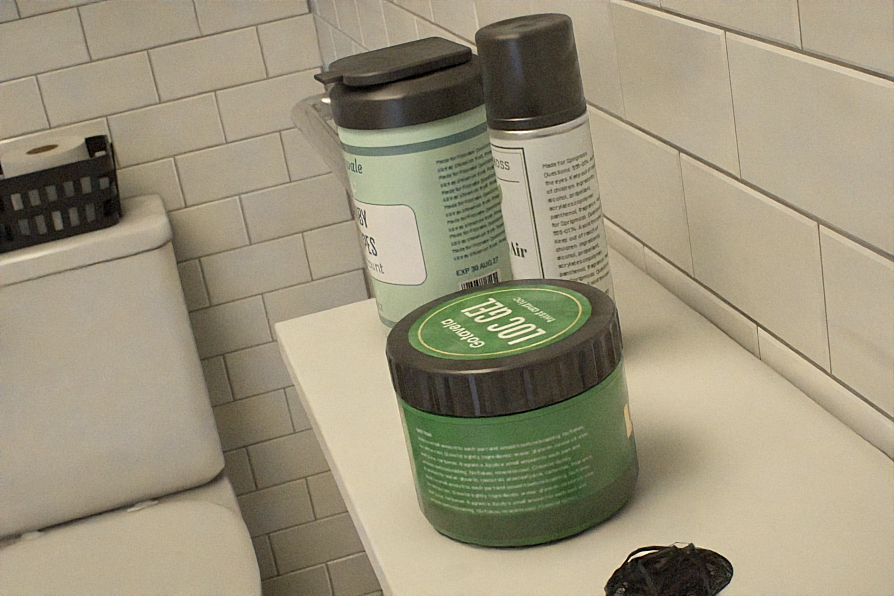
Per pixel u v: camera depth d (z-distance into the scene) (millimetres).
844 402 642
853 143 574
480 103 770
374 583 2260
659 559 553
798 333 672
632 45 791
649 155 809
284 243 2058
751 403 672
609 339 581
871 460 603
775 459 619
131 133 1958
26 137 1926
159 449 1914
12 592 1674
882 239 570
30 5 1876
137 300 1843
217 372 2092
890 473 590
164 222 1830
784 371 699
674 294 827
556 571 568
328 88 2002
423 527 619
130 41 1921
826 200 610
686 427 662
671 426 665
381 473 674
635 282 844
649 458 641
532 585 561
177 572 1651
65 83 1917
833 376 650
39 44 1894
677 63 734
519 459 571
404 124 756
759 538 563
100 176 1924
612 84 840
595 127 891
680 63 730
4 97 1903
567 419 570
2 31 1878
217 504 1812
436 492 596
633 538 580
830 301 630
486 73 692
